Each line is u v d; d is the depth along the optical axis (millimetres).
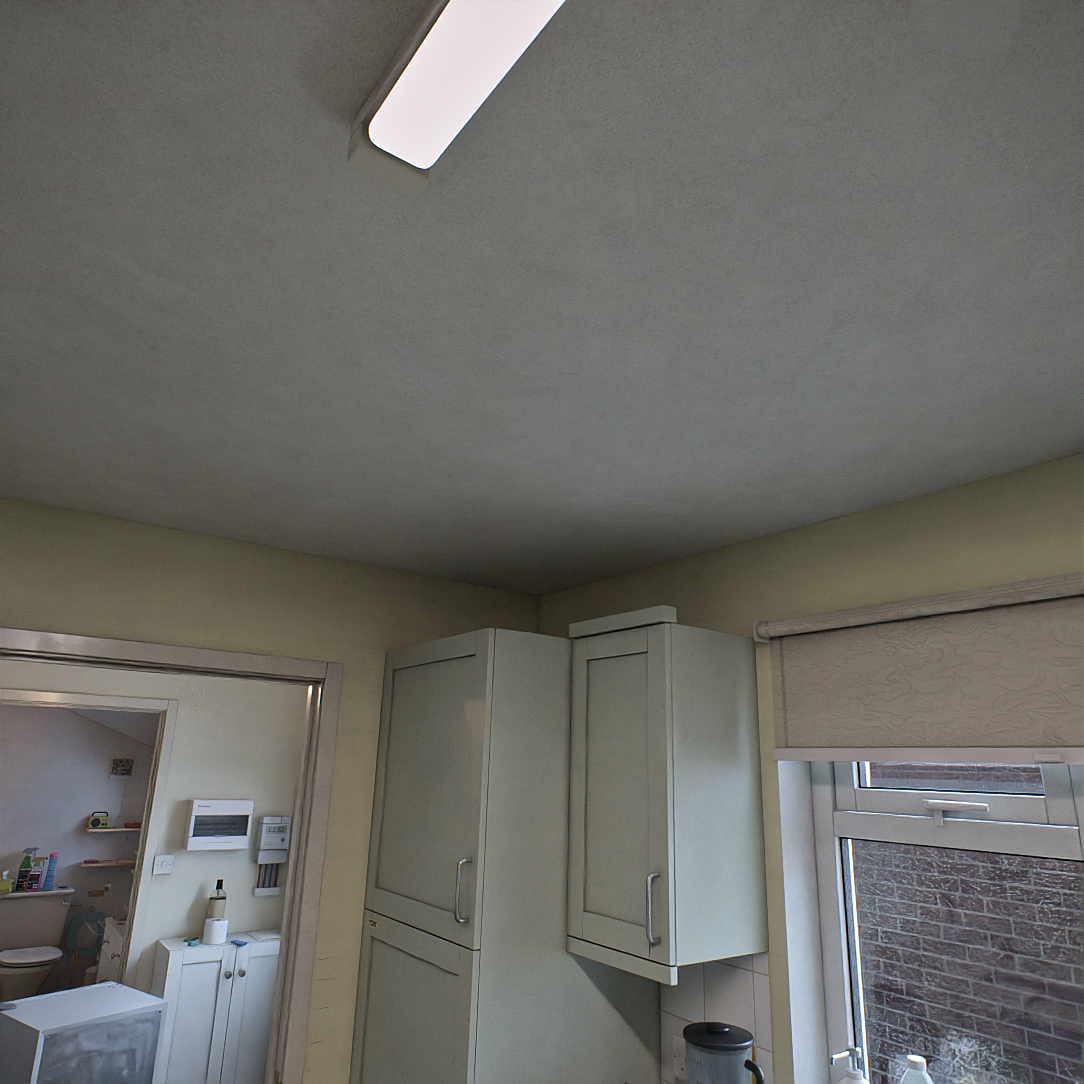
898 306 1006
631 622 1860
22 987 5083
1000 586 1457
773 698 1863
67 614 1902
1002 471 1528
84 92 719
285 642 2204
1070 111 706
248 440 1493
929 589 1617
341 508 1876
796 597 1882
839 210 839
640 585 2348
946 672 1541
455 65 627
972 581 1549
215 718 4098
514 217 865
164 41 665
